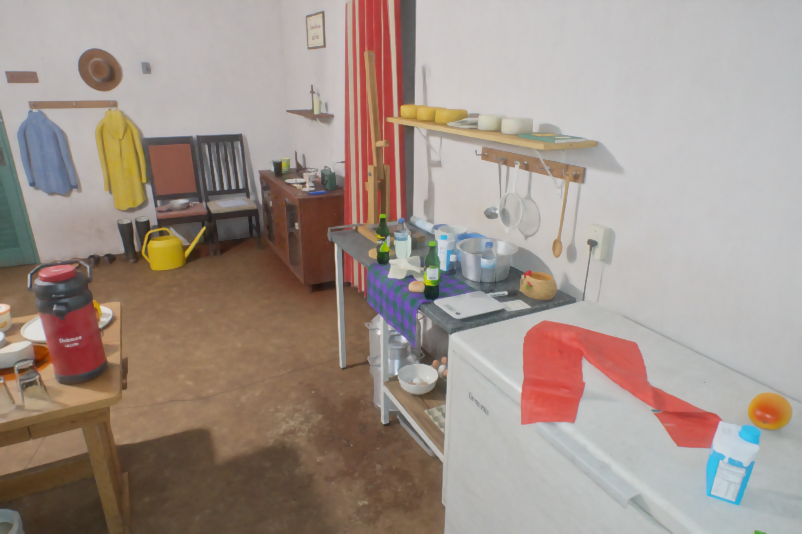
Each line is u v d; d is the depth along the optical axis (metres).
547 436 1.178
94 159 4.682
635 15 1.615
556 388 1.273
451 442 1.697
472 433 1.563
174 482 2.226
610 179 1.800
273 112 5.270
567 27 1.864
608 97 1.753
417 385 2.447
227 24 4.824
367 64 2.626
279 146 5.408
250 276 4.492
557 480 1.234
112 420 2.619
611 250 1.846
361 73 3.300
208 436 2.510
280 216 4.407
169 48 4.673
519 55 2.110
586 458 1.093
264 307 3.899
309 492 2.179
